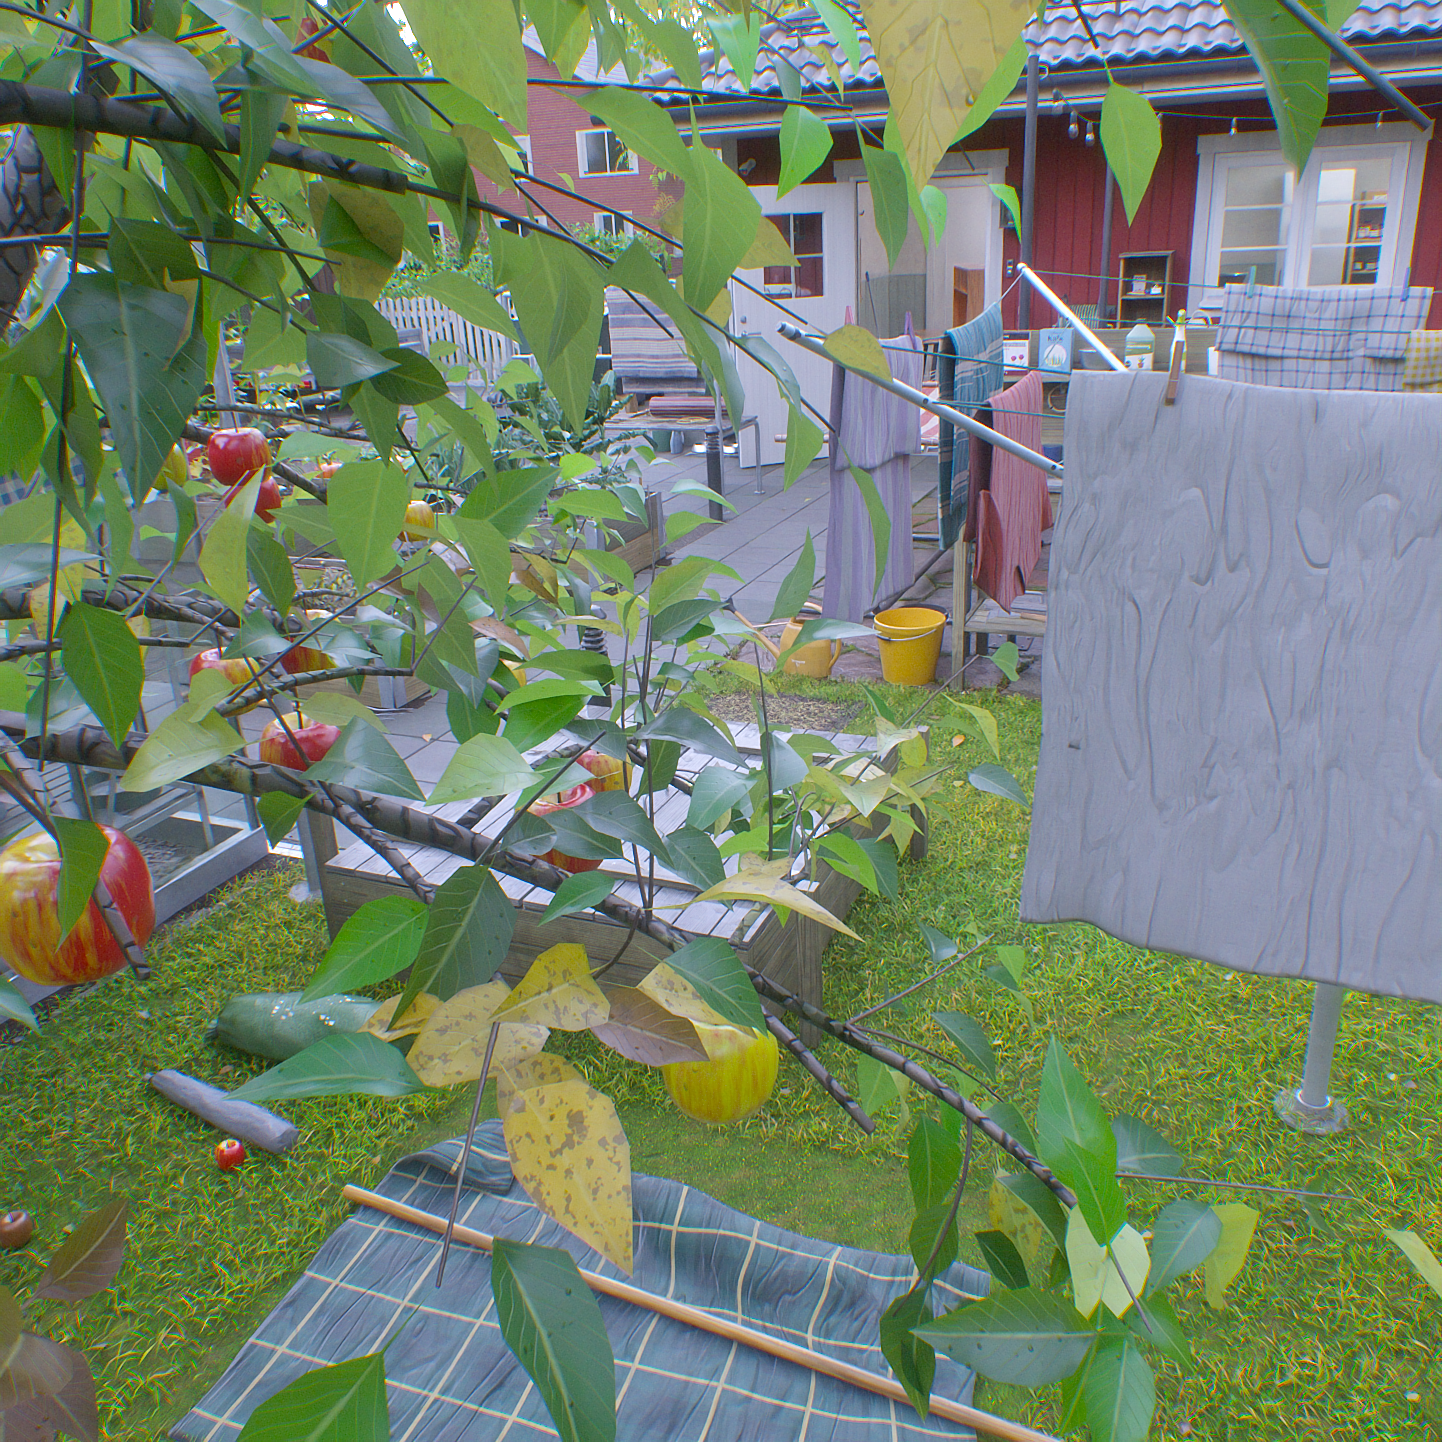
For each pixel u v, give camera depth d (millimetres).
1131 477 1571
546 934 3028
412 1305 2292
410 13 442
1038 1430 2007
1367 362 2859
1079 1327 540
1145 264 9012
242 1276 2387
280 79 441
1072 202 9076
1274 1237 2339
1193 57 7673
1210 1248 625
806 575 838
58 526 478
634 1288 2264
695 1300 2270
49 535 793
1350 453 1454
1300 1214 2406
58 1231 2496
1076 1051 2887
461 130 522
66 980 599
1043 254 9276
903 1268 2271
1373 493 1462
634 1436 2022
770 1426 2028
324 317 559
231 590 638
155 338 462
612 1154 448
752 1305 2241
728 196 520
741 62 842
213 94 395
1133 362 4775
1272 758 1627
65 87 472
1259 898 1697
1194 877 1727
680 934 802
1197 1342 2137
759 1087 697
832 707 5003
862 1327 2183
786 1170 2583
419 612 792
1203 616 1592
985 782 1203
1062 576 1642
